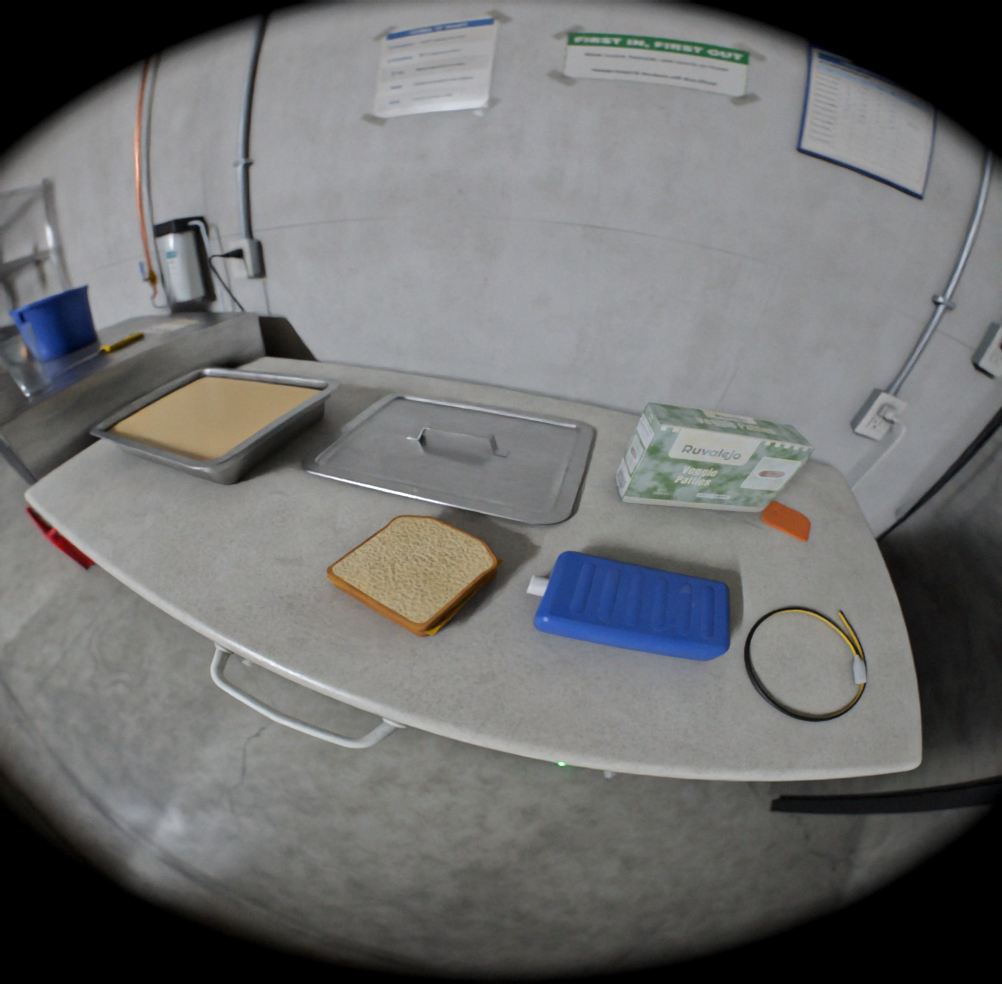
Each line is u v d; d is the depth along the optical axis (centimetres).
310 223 59.5
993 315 30.2
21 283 93.2
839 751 18.5
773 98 20.2
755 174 33.6
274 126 39.4
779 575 36.1
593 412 62.4
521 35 19.6
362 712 84.9
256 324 75.4
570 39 19.3
